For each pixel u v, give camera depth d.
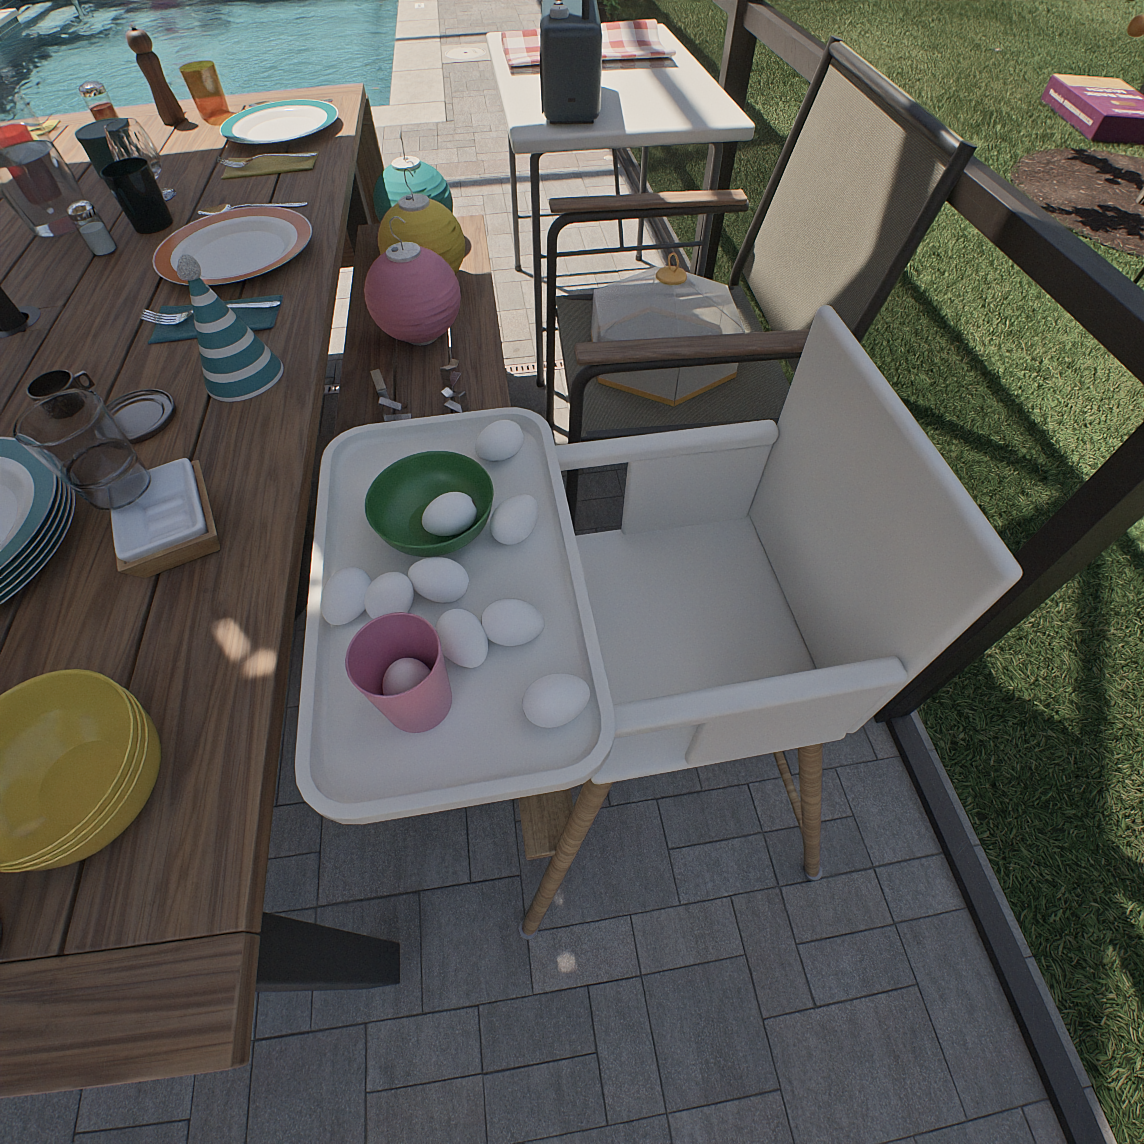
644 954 1.054
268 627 0.590
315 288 0.937
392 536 0.620
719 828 1.174
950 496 0.477
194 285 0.697
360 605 0.563
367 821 0.474
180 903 0.451
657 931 1.074
